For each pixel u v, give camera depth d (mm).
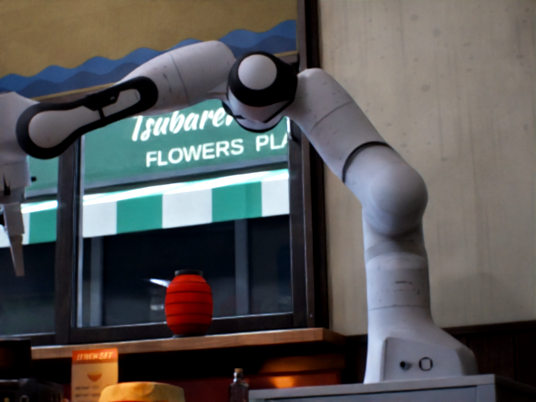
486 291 2459
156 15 2945
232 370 2623
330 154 1951
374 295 1883
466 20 2629
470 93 2582
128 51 2952
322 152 1968
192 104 2013
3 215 1957
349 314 2569
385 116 2651
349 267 2597
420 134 2606
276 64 1923
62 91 3005
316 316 2571
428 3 2677
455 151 2564
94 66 2984
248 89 1910
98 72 2974
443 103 2602
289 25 2782
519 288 2432
